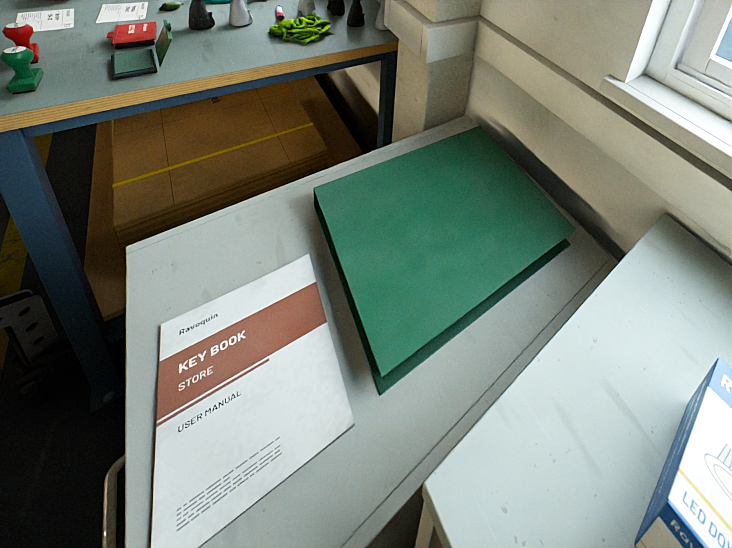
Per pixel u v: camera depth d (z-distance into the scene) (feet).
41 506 2.265
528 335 1.587
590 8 2.023
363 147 4.985
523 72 2.365
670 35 1.940
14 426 2.518
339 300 1.572
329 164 4.191
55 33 2.412
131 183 2.855
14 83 1.902
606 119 1.943
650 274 1.504
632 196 1.989
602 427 1.053
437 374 1.412
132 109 2.186
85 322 2.448
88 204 3.913
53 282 2.241
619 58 1.932
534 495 0.915
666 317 1.363
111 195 3.417
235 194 3.073
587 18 2.046
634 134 1.832
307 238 1.780
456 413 1.323
